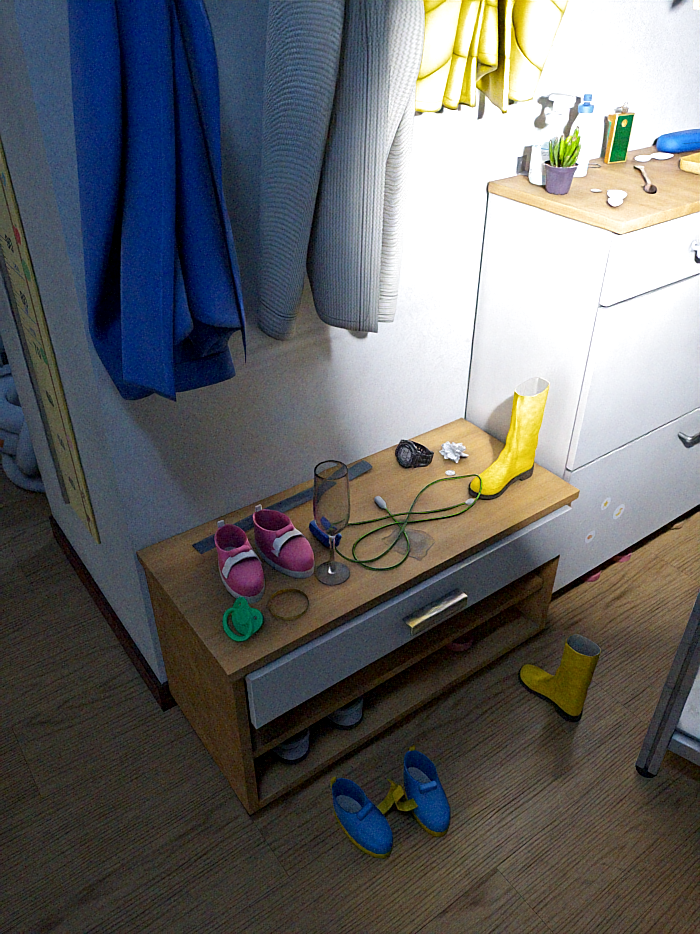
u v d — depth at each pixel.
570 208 1.286
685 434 1.701
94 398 1.194
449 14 1.085
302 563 1.262
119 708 1.595
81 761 1.493
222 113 1.071
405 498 1.461
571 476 1.513
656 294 1.379
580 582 1.903
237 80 1.061
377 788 1.445
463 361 1.637
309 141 1.026
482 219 1.469
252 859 1.335
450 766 1.483
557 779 1.461
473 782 1.455
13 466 2.127
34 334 1.366
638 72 1.532
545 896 1.283
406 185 1.161
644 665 1.688
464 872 1.316
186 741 1.530
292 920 1.252
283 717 1.339
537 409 1.413
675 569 1.942
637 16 1.457
